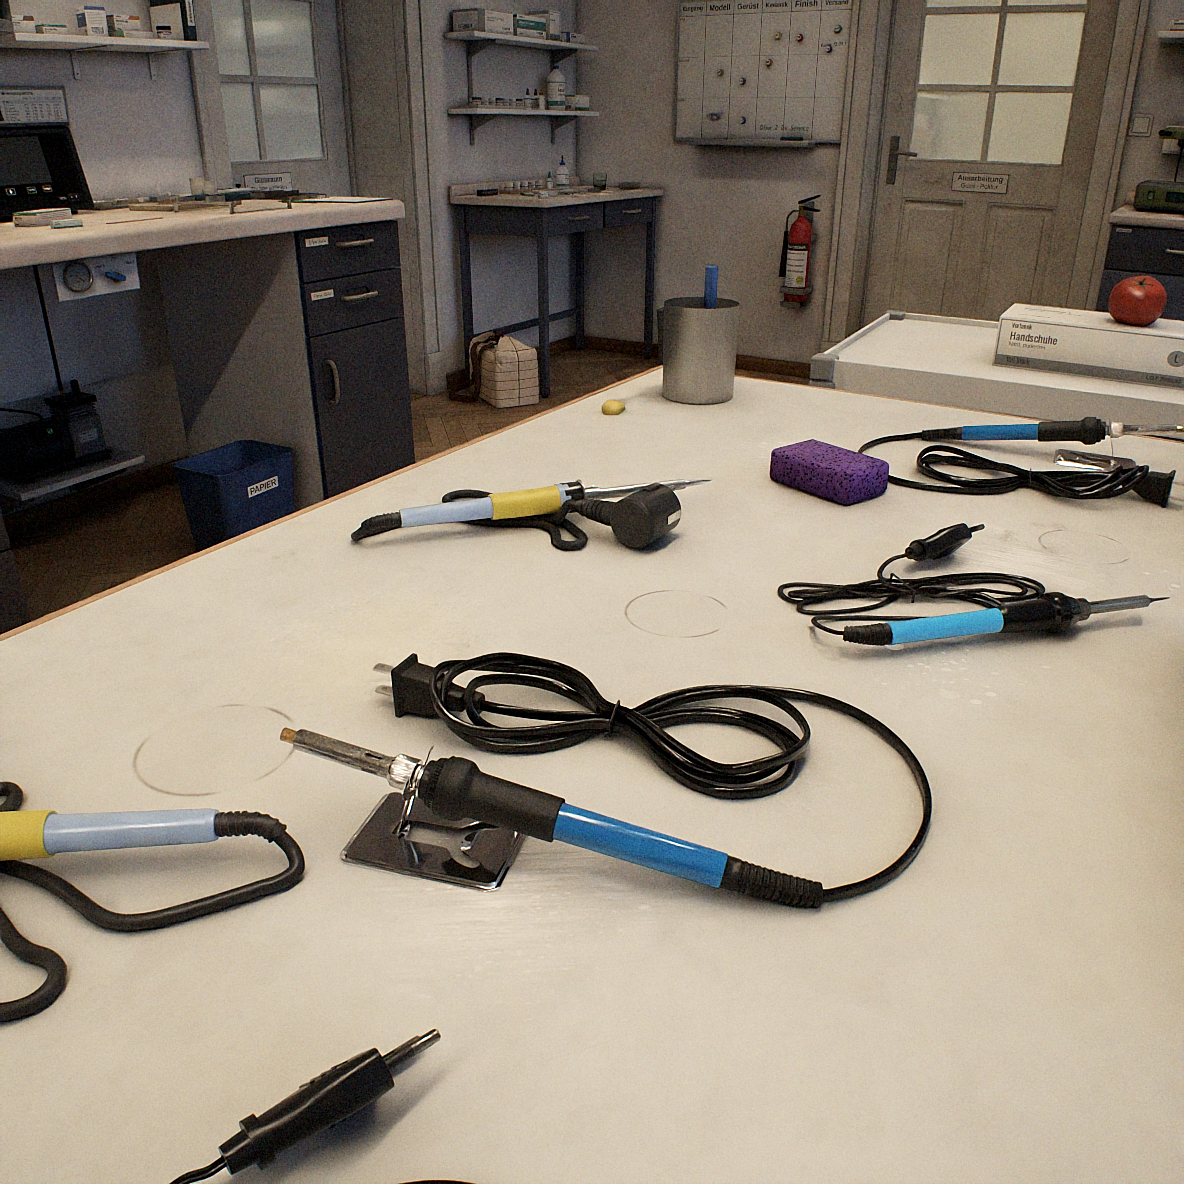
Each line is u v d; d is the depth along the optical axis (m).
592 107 4.879
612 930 0.355
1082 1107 0.286
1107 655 0.540
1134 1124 0.280
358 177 4.212
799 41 4.228
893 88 4.298
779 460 0.790
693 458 0.859
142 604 0.596
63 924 0.354
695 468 0.834
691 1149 0.276
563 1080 0.298
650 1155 0.275
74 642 0.552
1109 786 0.431
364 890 0.373
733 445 0.894
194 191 2.573
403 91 3.923
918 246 4.508
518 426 0.949
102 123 2.879
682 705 0.494
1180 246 3.246
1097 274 3.948
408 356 4.448
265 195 2.394
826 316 4.630
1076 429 0.846
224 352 2.768
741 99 4.461
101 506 3.184
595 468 0.833
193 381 2.894
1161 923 0.354
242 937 0.350
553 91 4.574
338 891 0.372
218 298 2.697
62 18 2.693
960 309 4.512
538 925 0.357
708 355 0.999
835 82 4.217
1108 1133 0.278
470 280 4.433
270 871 0.382
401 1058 0.279
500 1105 0.289
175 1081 0.295
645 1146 0.277
